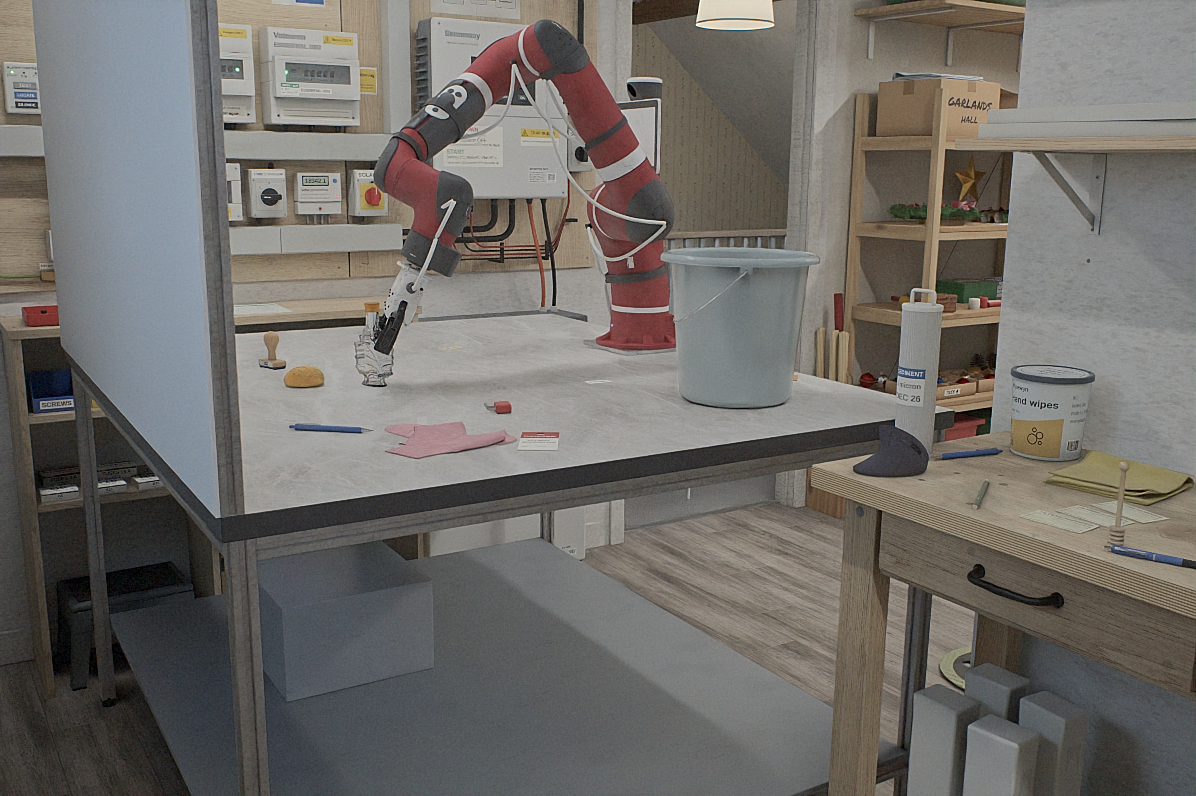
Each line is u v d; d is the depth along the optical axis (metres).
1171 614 1.365
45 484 2.877
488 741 2.186
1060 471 1.726
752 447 1.800
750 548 4.007
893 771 2.157
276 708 2.305
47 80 2.348
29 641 3.019
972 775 1.761
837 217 4.348
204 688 2.388
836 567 3.827
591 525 3.963
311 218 3.222
